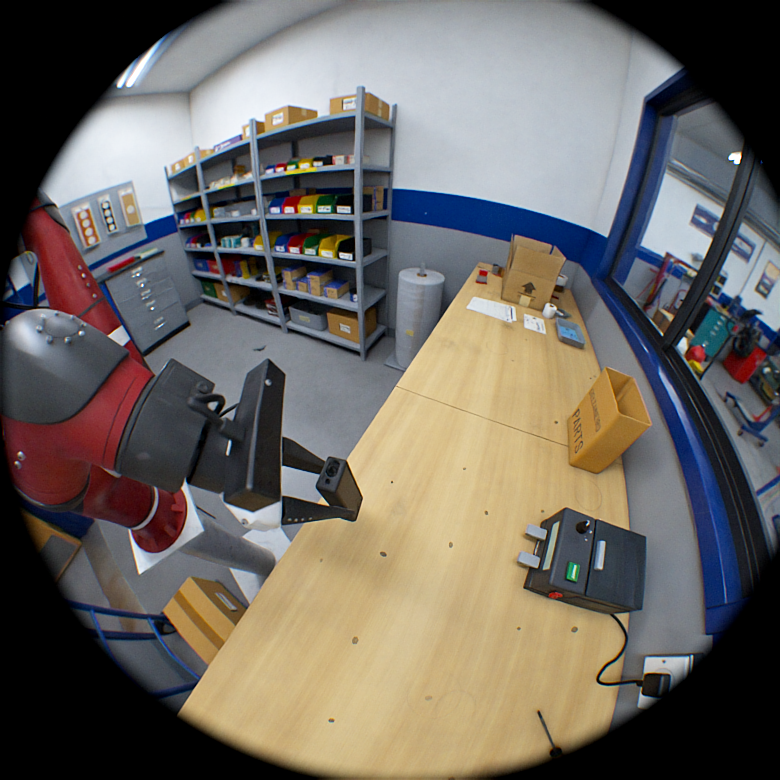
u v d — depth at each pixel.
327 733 0.129
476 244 1.585
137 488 0.334
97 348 0.089
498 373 0.744
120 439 0.094
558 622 0.264
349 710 0.165
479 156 1.204
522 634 0.258
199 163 1.423
